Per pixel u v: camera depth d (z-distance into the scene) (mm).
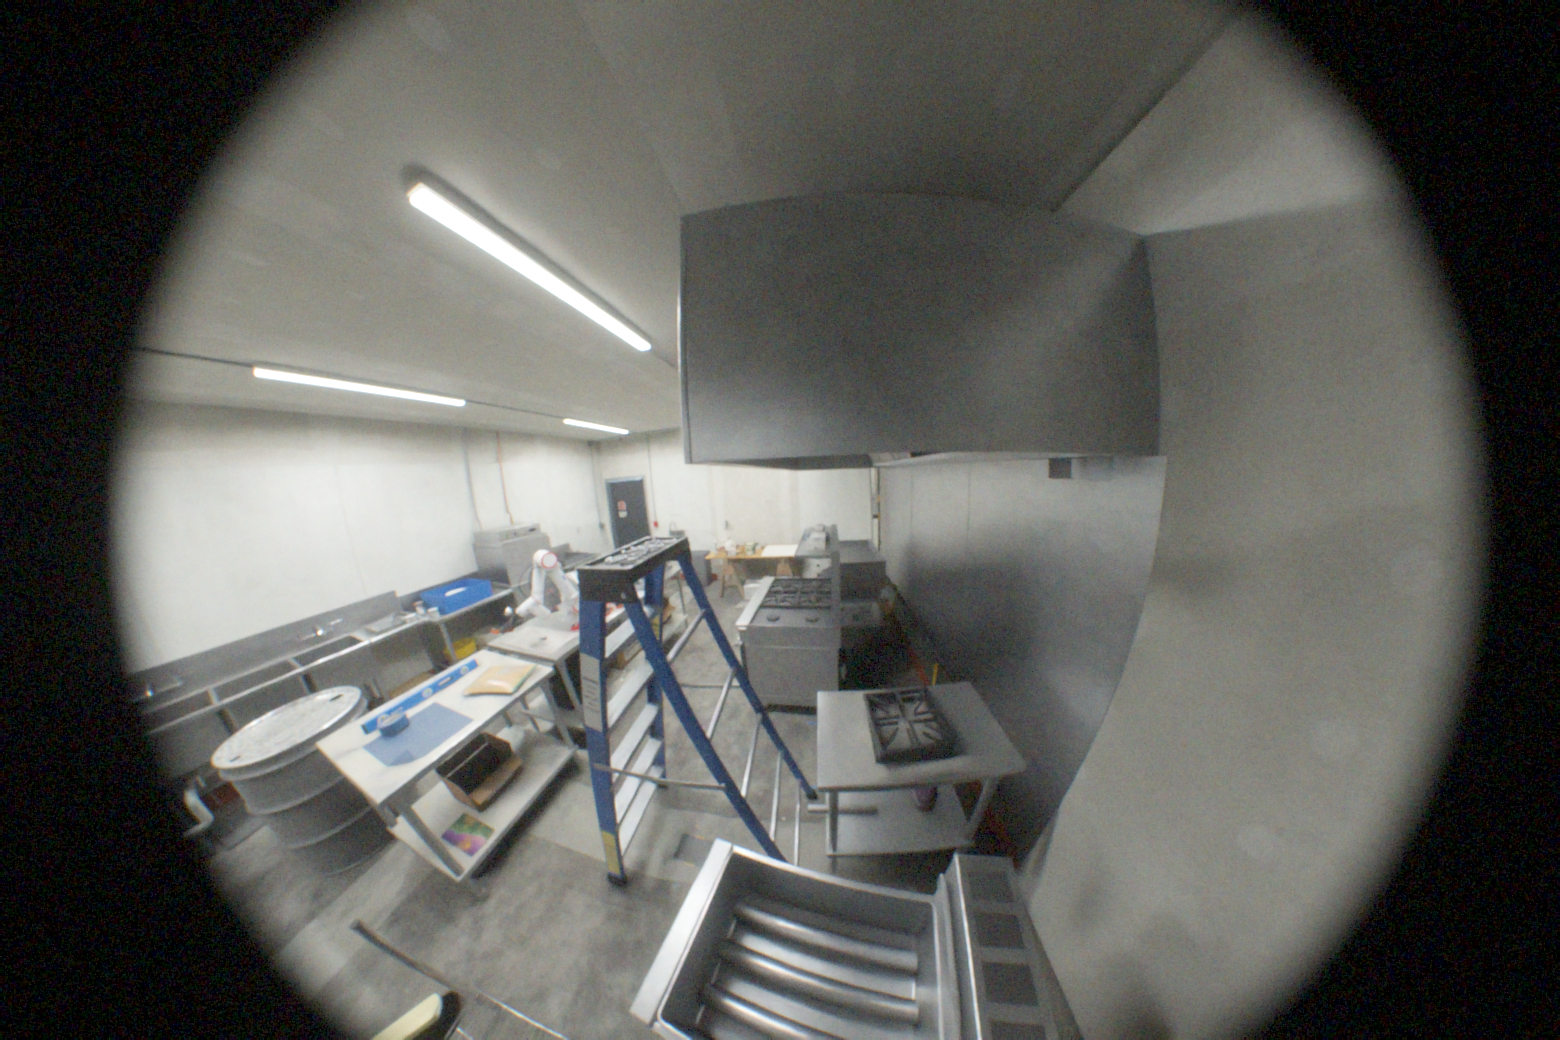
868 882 865
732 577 5012
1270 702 226
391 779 487
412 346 883
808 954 416
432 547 2017
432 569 2000
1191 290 328
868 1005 286
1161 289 388
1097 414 478
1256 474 279
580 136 376
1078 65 223
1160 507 481
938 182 581
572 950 526
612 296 1031
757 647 1870
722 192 622
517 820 950
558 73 243
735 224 464
